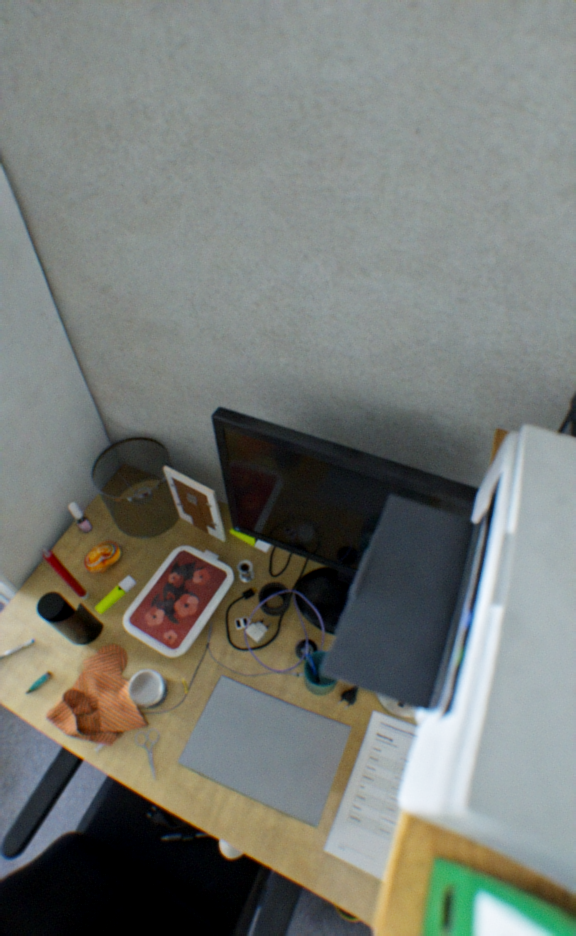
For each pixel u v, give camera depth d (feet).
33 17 1.828
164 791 2.698
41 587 3.669
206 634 3.466
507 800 0.832
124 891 2.457
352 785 2.739
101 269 2.829
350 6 1.397
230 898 2.941
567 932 0.569
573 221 1.599
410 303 2.176
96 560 3.669
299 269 2.287
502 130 1.485
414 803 1.028
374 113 1.614
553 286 1.814
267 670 3.287
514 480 1.473
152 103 1.903
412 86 1.497
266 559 3.926
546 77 1.331
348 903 2.326
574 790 0.840
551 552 1.237
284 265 2.304
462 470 2.836
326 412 2.967
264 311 2.576
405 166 1.719
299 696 3.160
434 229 1.864
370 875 2.410
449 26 1.337
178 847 3.134
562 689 0.980
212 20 1.578
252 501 3.008
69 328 3.432
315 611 3.571
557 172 1.506
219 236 2.321
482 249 1.838
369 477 2.348
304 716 3.013
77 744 2.863
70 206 2.536
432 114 1.539
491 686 0.994
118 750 2.855
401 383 2.554
